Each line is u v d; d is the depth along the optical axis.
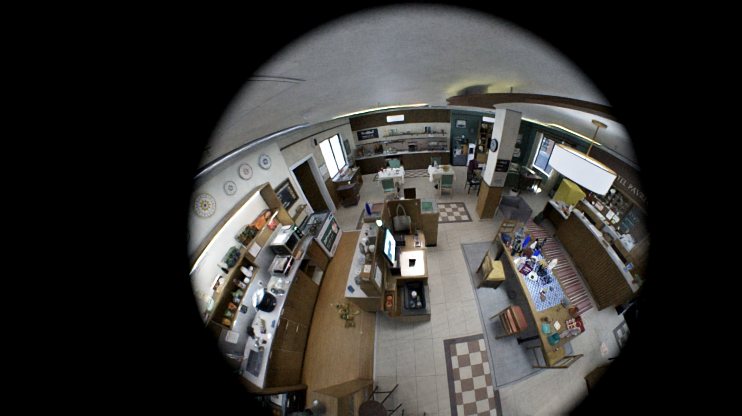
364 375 1.670
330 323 2.245
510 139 2.344
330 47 0.137
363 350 1.961
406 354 1.940
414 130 5.887
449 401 1.384
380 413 0.871
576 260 2.631
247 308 1.263
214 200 0.868
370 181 6.160
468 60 0.270
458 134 6.060
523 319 1.757
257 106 0.239
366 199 5.095
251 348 1.018
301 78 0.227
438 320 2.324
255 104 0.217
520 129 5.594
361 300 1.901
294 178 2.586
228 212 1.107
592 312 1.821
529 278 1.899
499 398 1.298
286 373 1.201
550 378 1.290
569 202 3.463
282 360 1.244
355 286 1.885
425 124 5.697
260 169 1.644
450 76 0.476
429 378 1.662
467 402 1.341
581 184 0.588
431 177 4.716
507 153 2.576
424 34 0.147
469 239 3.584
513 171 4.863
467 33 0.132
